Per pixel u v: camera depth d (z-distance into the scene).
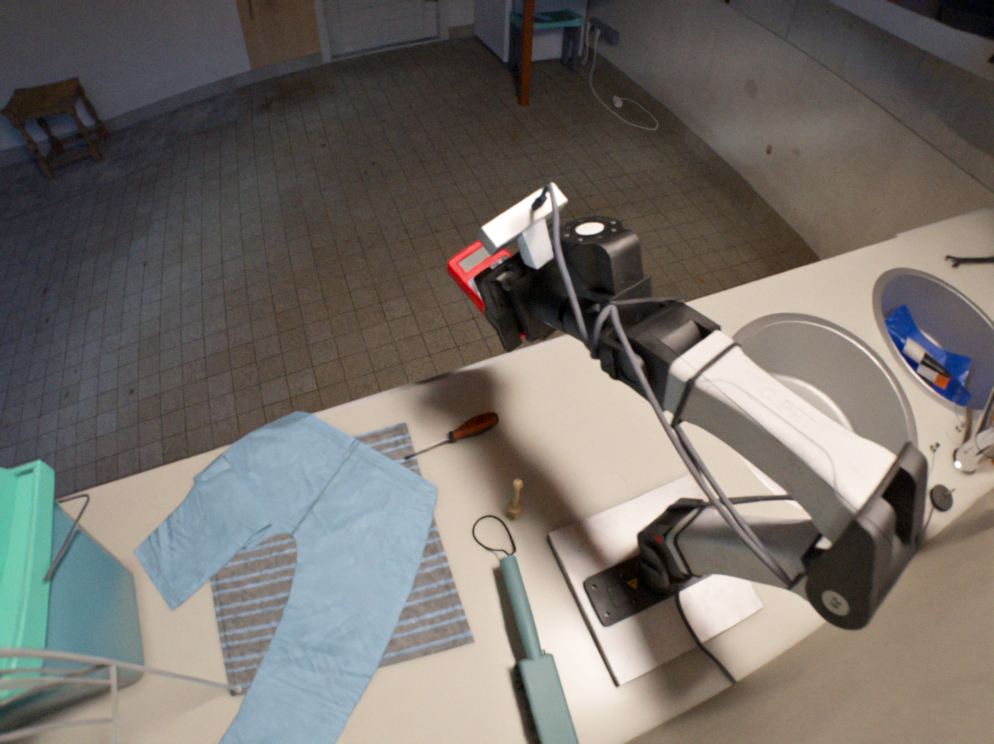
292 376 1.953
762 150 2.390
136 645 0.584
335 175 2.657
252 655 0.616
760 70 2.183
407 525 0.735
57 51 2.588
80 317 2.102
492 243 0.504
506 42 3.267
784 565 0.411
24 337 2.028
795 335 1.002
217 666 0.605
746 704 0.441
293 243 2.361
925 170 1.582
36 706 0.475
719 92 2.510
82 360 1.964
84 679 0.319
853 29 1.633
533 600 0.687
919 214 1.671
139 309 2.131
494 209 2.506
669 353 0.426
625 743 0.565
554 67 3.435
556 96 3.176
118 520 0.711
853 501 0.315
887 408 0.910
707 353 0.423
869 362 0.939
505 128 2.930
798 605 0.672
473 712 0.598
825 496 0.338
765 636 0.649
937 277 1.084
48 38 2.529
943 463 0.797
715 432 0.422
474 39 3.708
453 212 2.488
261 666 0.607
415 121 2.964
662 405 0.452
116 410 1.833
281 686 0.595
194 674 0.594
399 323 2.105
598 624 0.652
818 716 0.280
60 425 1.777
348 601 0.669
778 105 2.173
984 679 0.207
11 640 0.374
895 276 1.071
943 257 1.134
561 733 0.541
